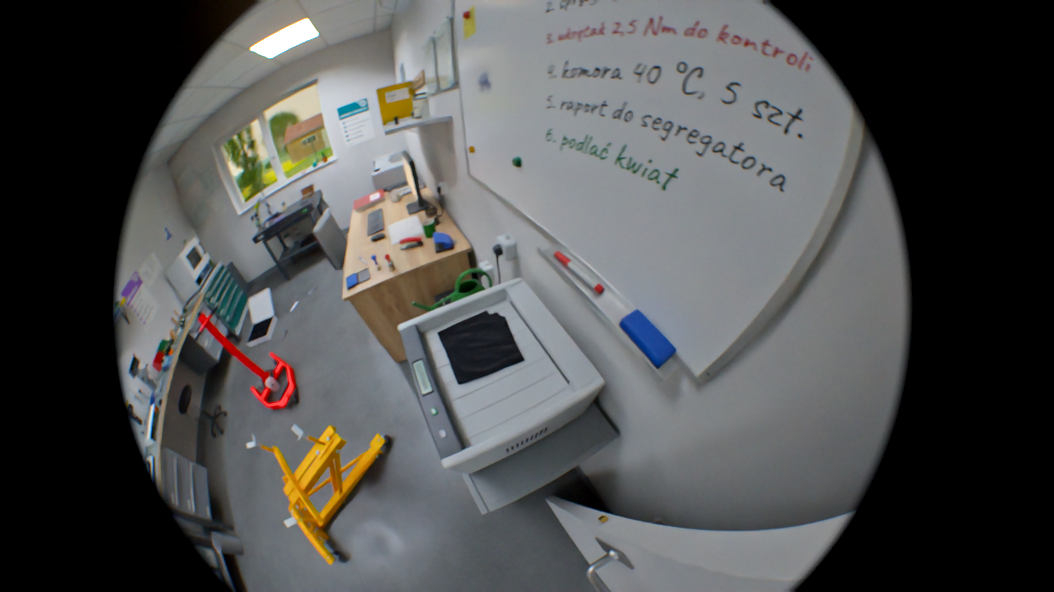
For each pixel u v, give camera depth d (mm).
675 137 194
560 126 353
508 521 959
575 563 759
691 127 169
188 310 917
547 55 269
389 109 1229
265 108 1154
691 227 235
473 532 912
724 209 184
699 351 283
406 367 1610
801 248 111
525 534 904
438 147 1210
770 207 130
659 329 350
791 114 58
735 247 188
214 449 786
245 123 1067
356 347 1718
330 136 2044
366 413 1361
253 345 1679
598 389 456
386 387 1500
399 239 1357
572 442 574
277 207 2107
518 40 290
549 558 796
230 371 1422
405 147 2668
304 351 1674
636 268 353
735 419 241
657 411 424
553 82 302
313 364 1592
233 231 1770
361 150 2368
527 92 370
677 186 228
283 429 1173
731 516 227
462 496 1055
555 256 499
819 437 92
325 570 539
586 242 444
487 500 478
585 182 373
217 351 1235
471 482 511
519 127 458
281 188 1992
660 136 211
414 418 1363
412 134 1962
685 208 232
